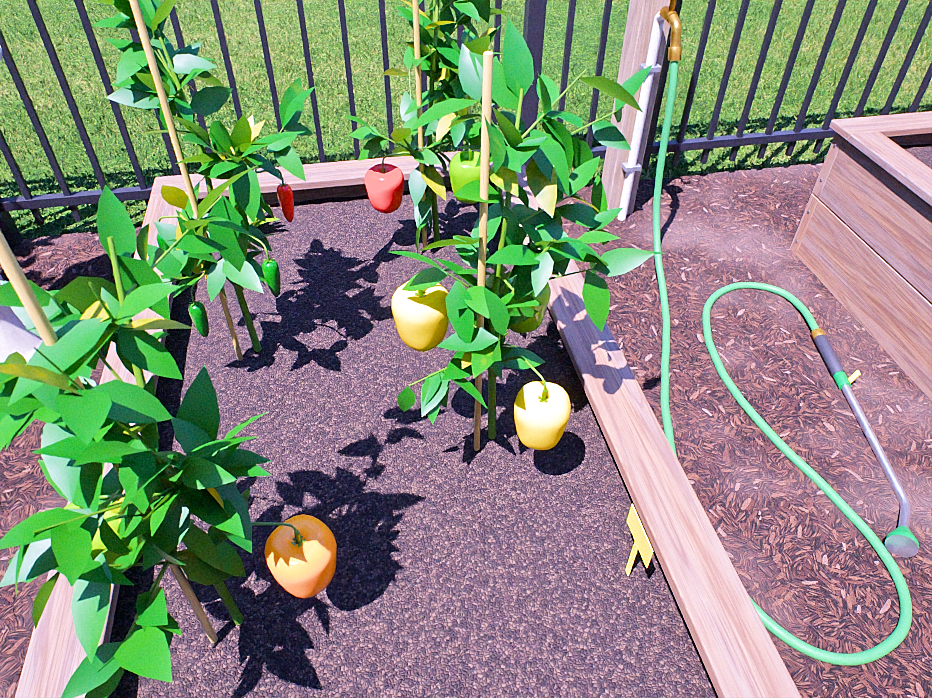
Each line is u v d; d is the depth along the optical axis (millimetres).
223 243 733
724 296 1934
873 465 1506
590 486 1055
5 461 1499
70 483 569
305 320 1333
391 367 1242
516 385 1210
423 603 915
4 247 465
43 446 578
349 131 2639
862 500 1443
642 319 1863
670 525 927
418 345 927
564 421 924
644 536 864
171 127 946
